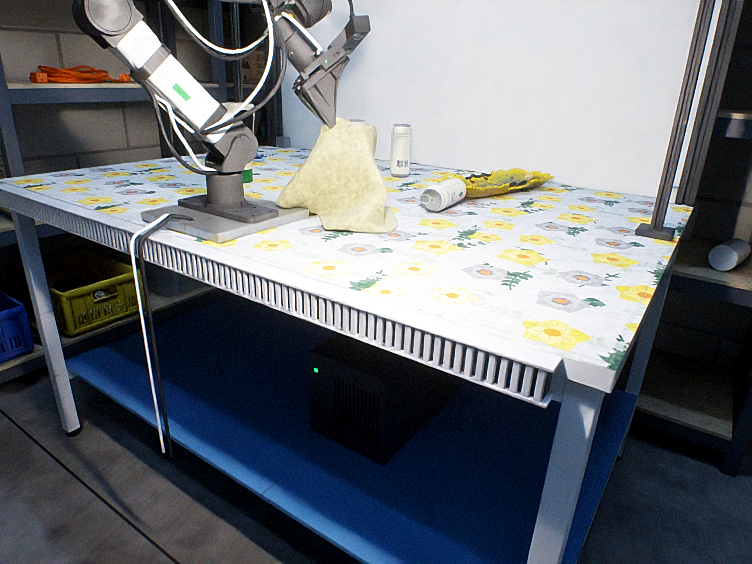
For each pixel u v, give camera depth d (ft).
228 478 4.364
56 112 6.280
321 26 5.371
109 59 6.655
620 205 3.722
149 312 2.644
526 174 4.360
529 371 1.606
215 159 2.945
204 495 4.174
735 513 4.146
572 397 1.689
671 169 2.825
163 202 3.329
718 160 5.110
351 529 3.004
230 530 3.859
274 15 2.704
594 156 4.201
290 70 5.754
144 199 3.391
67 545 3.659
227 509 4.048
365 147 2.911
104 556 3.592
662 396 5.047
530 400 1.630
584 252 2.631
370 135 3.025
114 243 2.884
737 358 5.537
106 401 5.309
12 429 4.823
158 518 3.933
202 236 2.611
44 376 5.690
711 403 4.952
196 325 5.370
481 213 3.332
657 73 3.782
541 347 1.669
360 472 3.449
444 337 1.752
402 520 3.080
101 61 6.577
